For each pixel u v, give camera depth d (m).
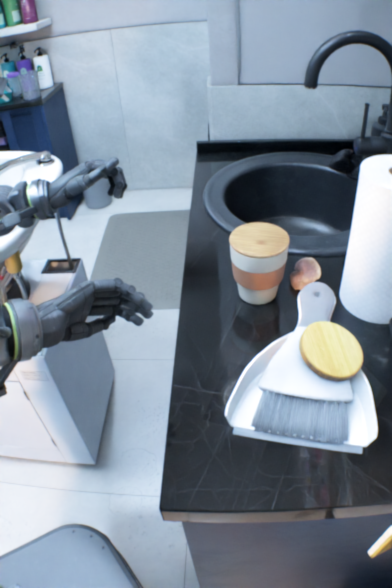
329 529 0.524
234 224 0.898
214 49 1.042
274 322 0.683
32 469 1.440
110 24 2.281
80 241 2.542
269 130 1.168
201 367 0.624
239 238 0.670
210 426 0.548
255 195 1.151
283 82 1.077
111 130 2.709
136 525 1.274
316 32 0.984
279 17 0.968
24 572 0.940
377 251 0.587
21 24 2.181
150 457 1.467
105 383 1.591
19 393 1.162
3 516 1.295
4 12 2.220
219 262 0.810
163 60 2.407
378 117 1.068
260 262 0.642
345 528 0.523
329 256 0.802
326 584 0.774
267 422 0.531
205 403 0.576
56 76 2.481
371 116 1.115
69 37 2.323
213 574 0.705
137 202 2.848
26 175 1.077
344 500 0.452
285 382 0.547
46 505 1.332
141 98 2.565
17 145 2.395
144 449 1.493
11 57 2.397
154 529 1.261
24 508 1.321
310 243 0.831
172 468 0.505
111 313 0.533
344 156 1.042
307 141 1.160
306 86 0.814
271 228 0.685
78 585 0.918
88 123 2.682
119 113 2.633
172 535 1.243
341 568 0.679
